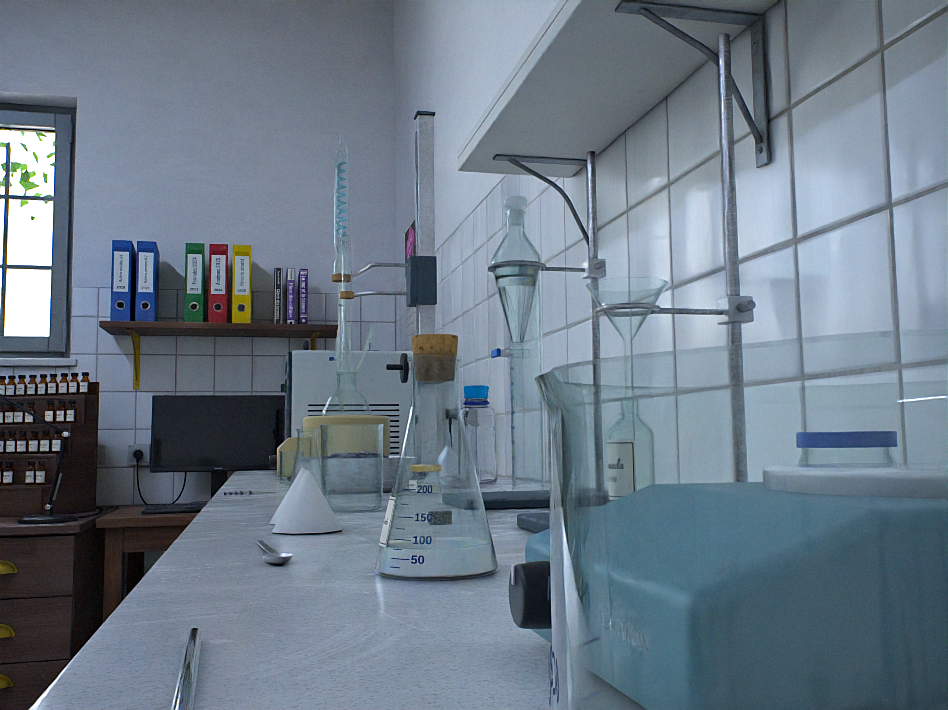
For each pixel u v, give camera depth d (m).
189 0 3.789
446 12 2.849
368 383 2.672
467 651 0.373
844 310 0.894
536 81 1.224
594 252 1.271
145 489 3.563
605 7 1.018
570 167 1.613
